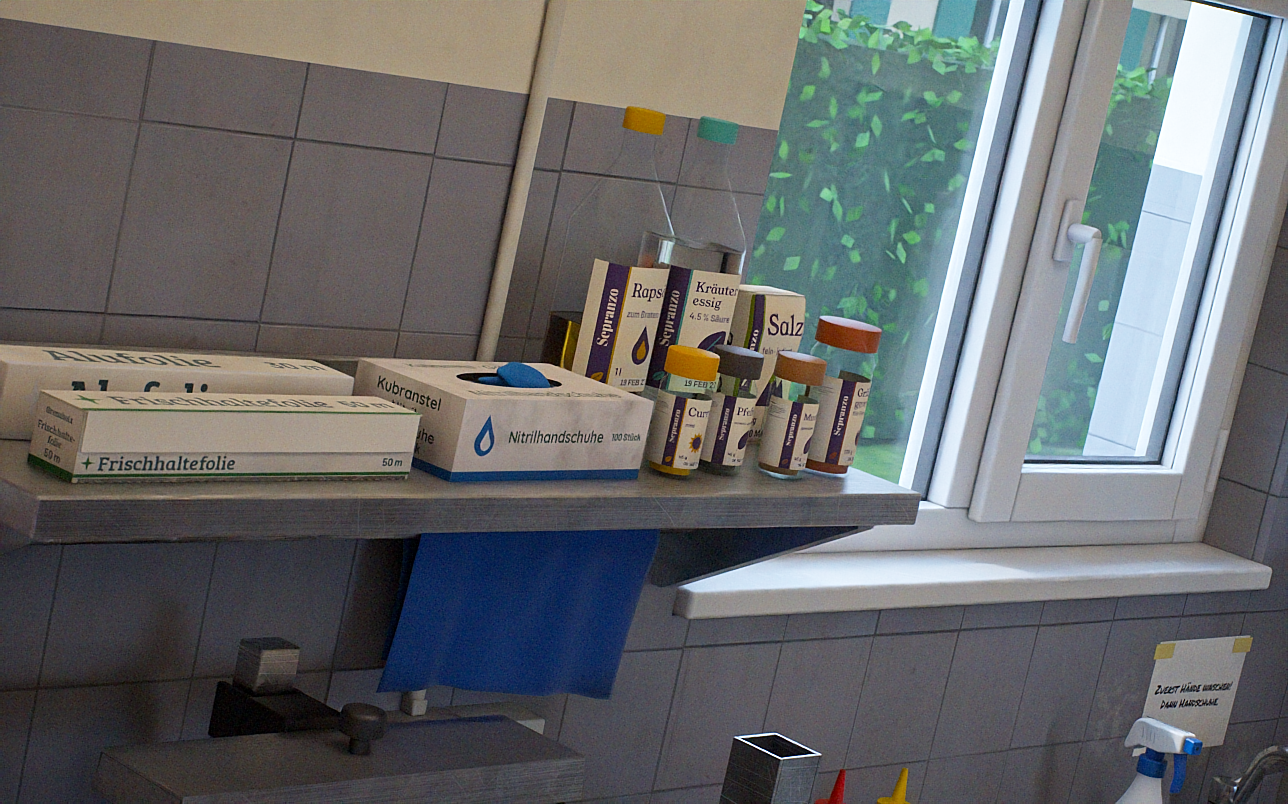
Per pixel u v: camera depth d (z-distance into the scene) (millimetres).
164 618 2278
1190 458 3471
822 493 2392
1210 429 3486
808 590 2851
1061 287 3173
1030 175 3110
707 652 2792
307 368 2143
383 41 2281
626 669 2710
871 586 2927
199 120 2170
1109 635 3325
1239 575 3467
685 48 2537
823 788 2995
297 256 2276
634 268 2358
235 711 2166
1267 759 3438
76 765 2254
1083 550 3366
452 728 2225
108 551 2219
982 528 3227
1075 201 3132
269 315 2272
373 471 2061
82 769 2259
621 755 2739
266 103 2212
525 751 2206
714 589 2750
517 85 2400
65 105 2078
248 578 2332
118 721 2273
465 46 2346
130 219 2148
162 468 1910
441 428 2119
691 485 2302
